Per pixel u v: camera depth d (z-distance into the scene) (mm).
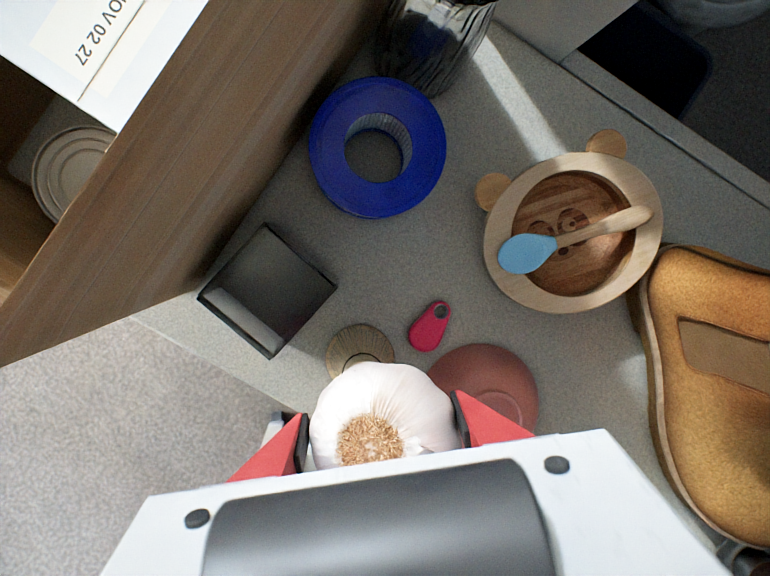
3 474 1424
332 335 530
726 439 488
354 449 203
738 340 414
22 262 334
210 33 200
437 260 532
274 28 260
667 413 534
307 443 216
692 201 546
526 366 546
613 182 483
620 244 507
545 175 477
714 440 495
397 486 111
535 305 487
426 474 114
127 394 1430
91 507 1450
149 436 1445
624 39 1167
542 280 513
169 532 134
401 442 199
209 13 189
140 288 338
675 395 516
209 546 104
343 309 529
